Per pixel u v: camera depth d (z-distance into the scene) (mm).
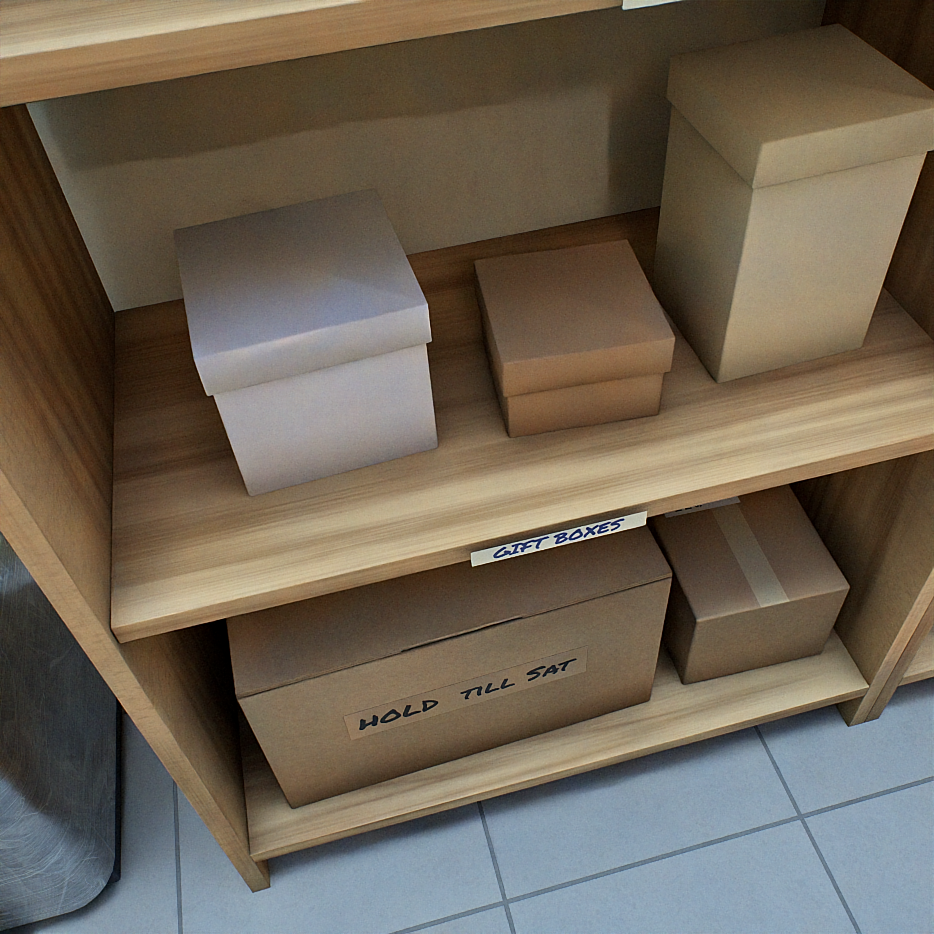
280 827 853
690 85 603
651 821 925
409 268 583
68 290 649
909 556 798
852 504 871
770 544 891
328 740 791
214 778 763
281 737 765
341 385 586
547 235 822
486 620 734
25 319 539
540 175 814
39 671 810
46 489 509
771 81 587
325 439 615
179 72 345
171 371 725
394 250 597
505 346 611
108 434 670
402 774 877
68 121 682
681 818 925
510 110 763
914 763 950
